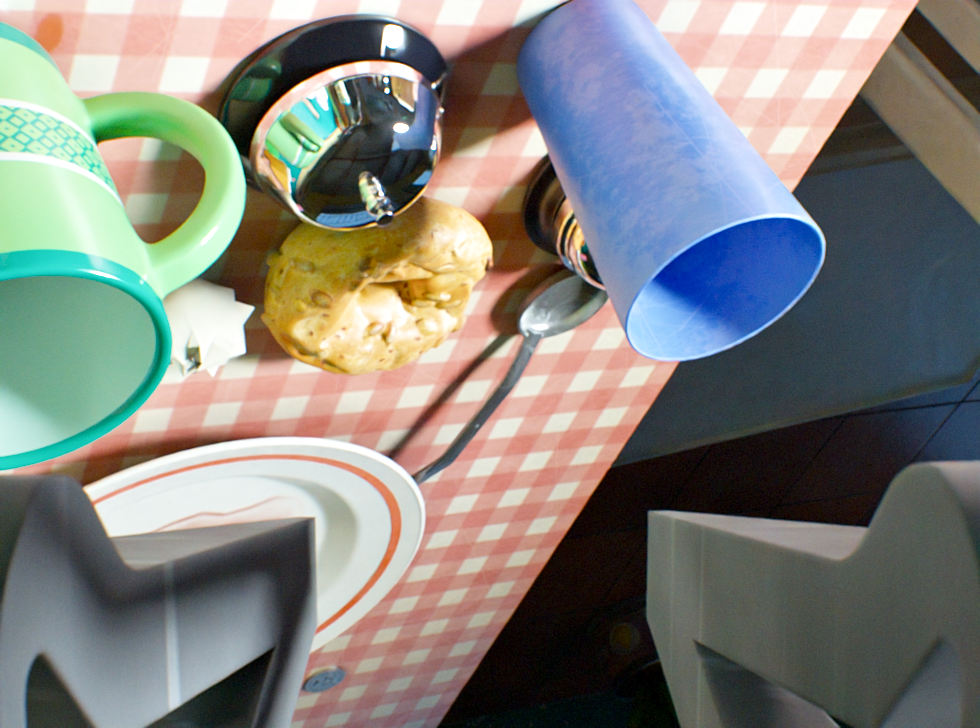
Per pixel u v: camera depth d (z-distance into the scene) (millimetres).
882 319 1579
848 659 99
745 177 539
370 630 930
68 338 518
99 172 486
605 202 553
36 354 518
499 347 755
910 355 1659
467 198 663
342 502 784
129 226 483
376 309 664
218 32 546
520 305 725
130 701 99
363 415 757
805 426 2677
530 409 808
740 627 123
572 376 799
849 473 2883
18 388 512
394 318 669
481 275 671
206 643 116
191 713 131
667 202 535
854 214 1415
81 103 514
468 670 1023
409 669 990
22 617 81
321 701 979
